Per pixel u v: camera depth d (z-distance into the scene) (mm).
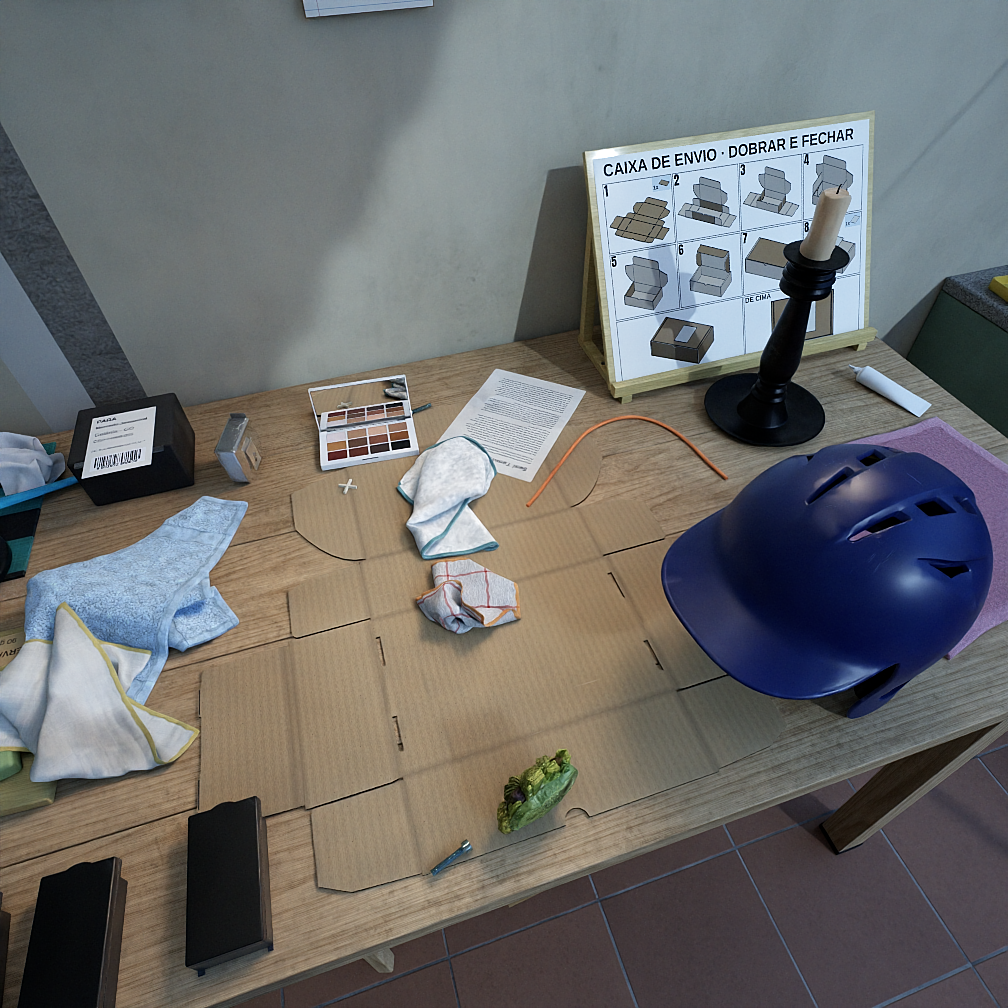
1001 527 758
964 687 628
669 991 1154
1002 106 1033
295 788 575
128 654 660
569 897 1256
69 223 757
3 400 878
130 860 541
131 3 642
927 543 489
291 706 628
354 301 931
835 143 908
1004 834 1315
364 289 923
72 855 544
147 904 518
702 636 537
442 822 553
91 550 771
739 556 549
